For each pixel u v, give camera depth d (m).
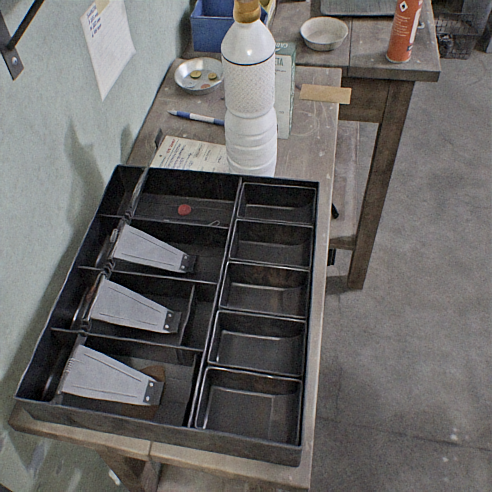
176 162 0.814
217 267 0.669
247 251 0.678
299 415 0.490
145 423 0.487
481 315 1.518
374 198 1.296
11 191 0.534
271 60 0.607
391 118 1.106
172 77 0.975
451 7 2.713
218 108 0.900
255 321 0.574
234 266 0.621
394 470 1.259
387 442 1.303
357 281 1.578
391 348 1.470
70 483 0.754
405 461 1.271
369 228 1.385
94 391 0.530
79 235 0.700
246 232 0.675
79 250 0.633
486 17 2.503
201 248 0.692
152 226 0.682
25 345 0.592
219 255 0.682
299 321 0.557
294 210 0.718
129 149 0.850
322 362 1.458
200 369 0.520
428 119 2.125
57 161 0.621
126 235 0.654
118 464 0.757
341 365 1.448
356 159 1.704
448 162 1.950
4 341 0.549
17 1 0.511
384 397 1.379
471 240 1.701
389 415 1.347
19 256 0.561
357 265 1.518
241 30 0.583
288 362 0.566
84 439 0.539
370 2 1.114
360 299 1.584
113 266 0.630
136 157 0.830
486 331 1.483
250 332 0.594
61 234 0.650
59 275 0.656
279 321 0.565
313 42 1.012
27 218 0.569
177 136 0.858
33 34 0.544
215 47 1.050
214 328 0.558
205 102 0.915
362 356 1.461
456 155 1.972
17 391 0.518
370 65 0.988
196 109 0.903
